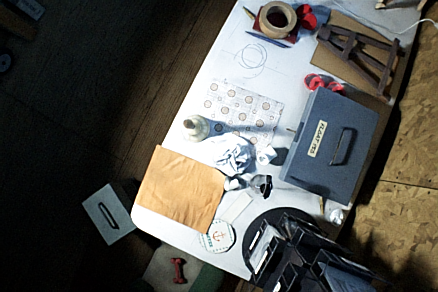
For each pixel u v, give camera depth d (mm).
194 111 857
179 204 846
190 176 849
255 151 851
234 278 1567
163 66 1611
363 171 849
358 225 795
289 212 838
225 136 849
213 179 848
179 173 850
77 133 1599
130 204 1343
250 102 856
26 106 1607
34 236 1578
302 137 762
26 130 1602
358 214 828
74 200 1586
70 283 1567
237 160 815
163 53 1614
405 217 596
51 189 1588
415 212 567
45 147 1597
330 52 854
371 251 664
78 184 1589
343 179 758
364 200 832
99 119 1602
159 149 854
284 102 857
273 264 616
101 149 1596
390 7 868
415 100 768
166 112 1601
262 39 860
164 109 1602
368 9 868
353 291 377
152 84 1607
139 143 1596
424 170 600
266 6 812
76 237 1578
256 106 855
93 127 1600
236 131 853
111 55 1615
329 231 843
